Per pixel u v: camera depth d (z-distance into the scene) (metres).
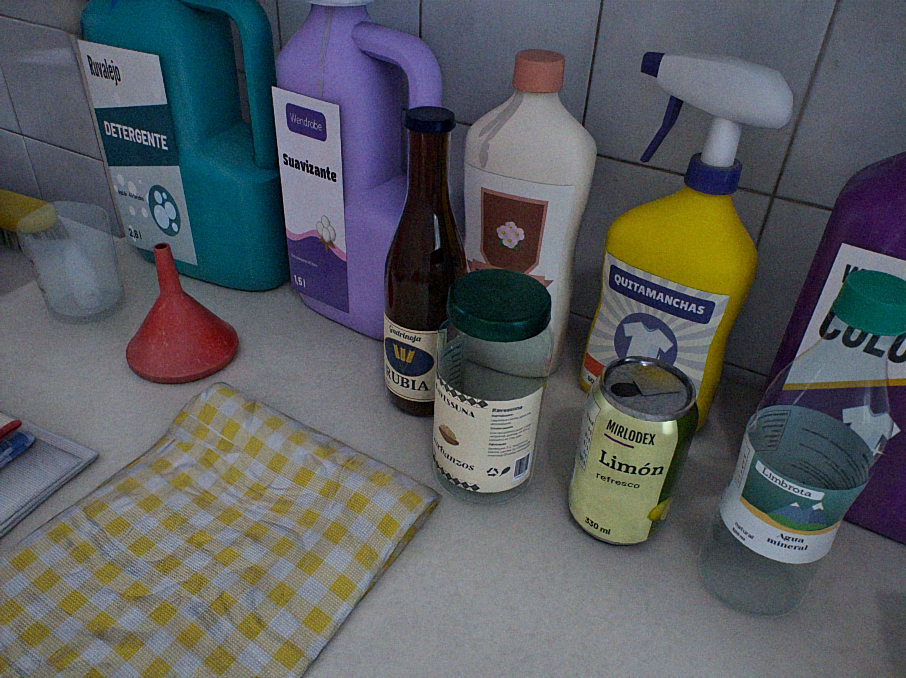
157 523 0.461
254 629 0.406
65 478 0.488
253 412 0.522
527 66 0.476
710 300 0.483
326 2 0.512
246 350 0.622
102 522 0.458
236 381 0.588
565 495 0.504
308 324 0.657
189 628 0.405
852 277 0.334
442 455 0.483
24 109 0.924
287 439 0.506
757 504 0.391
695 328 0.501
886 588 0.454
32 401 0.558
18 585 0.419
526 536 0.474
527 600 0.435
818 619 0.434
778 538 0.391
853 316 0.328
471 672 0.397
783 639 0.422
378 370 0.607
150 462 0.502
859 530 0.491
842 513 0.380
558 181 0.500
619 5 0.516
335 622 0.413
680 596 0.442
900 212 0.390
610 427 0.415
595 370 0.570
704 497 0.509
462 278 0.443
